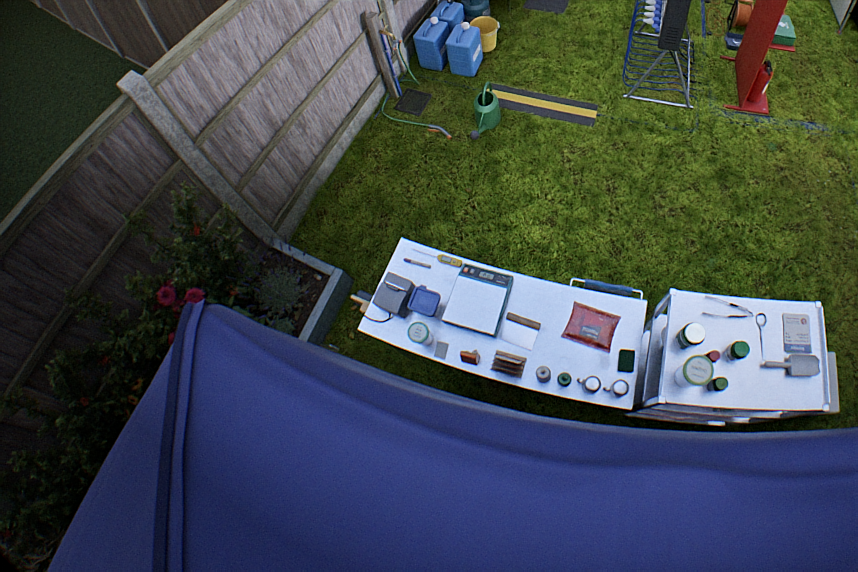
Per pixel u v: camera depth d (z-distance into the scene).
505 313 1.573
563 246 2.616
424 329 1.378
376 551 0.300
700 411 1.259
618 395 1.252
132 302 1.171
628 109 3.668
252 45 2.048
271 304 1.862
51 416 0.544
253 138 2.090
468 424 0.563
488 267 1.739
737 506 0.418
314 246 2.360
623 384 1.283
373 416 0.519
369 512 0.356
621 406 1.283
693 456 0.525
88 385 0.817
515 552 0.346
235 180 1.939
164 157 1.472
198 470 0.299
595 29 4.515
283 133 2.314
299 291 1.971
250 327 0.624
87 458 0.551
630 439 0.573
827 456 0.501
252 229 1.992
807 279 2.421
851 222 2.760
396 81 3.456
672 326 1.280
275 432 0.423
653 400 1.123
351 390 0.565
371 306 1.507
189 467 0.295
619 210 2.879
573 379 1.366
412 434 0.506
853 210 2.839
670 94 3.839
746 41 3.919
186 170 1.585
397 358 1.891
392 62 3.613
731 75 4.081
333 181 2.807
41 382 0.613
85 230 1.015
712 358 1.106
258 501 0.303
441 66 3.834
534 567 0.326
